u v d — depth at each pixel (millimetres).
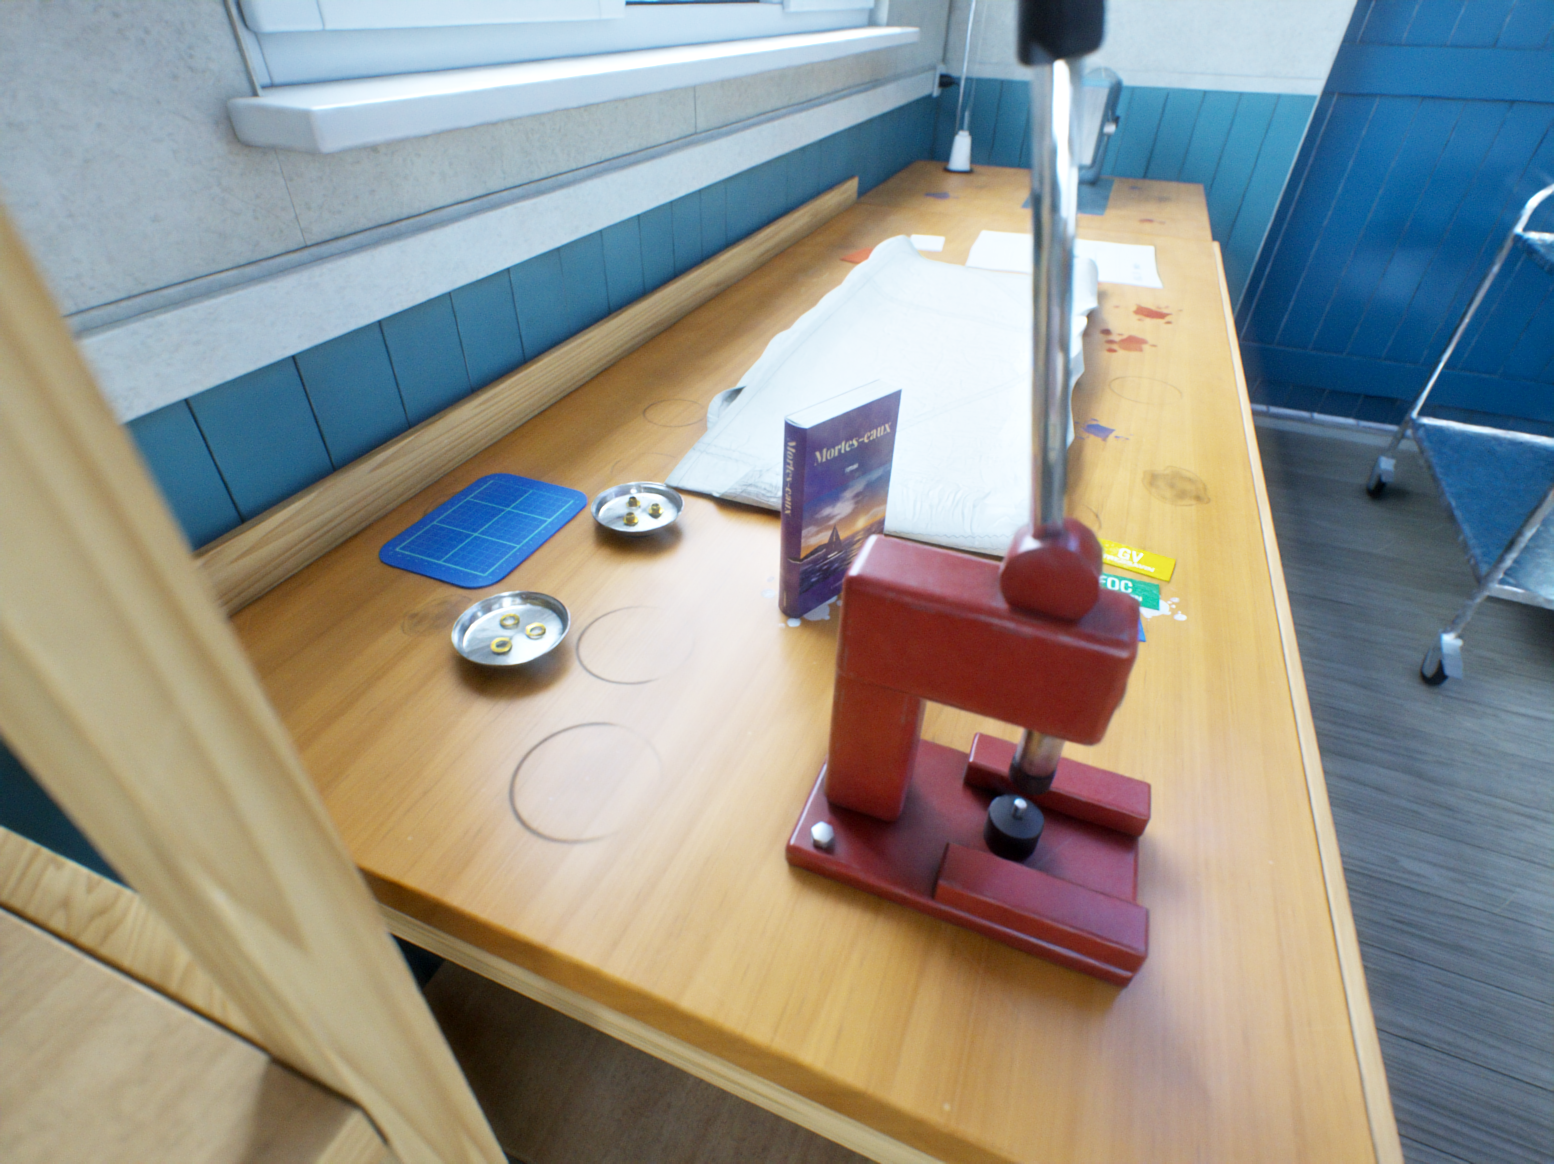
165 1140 261
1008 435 917
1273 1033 409
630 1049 969
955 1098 382
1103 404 1030
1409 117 2352
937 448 895
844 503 636
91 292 541
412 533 753
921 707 426
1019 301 1326
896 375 1071
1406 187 2441
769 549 749
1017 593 362
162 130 557
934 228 1773
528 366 939
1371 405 2798
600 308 1100
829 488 612
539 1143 889
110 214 540
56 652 149
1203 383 1093
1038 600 360
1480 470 2087
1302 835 506
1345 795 1525
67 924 341
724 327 1233
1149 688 610
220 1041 285
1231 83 2334
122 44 524
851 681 423
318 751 543
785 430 574
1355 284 2622
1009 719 394
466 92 691
